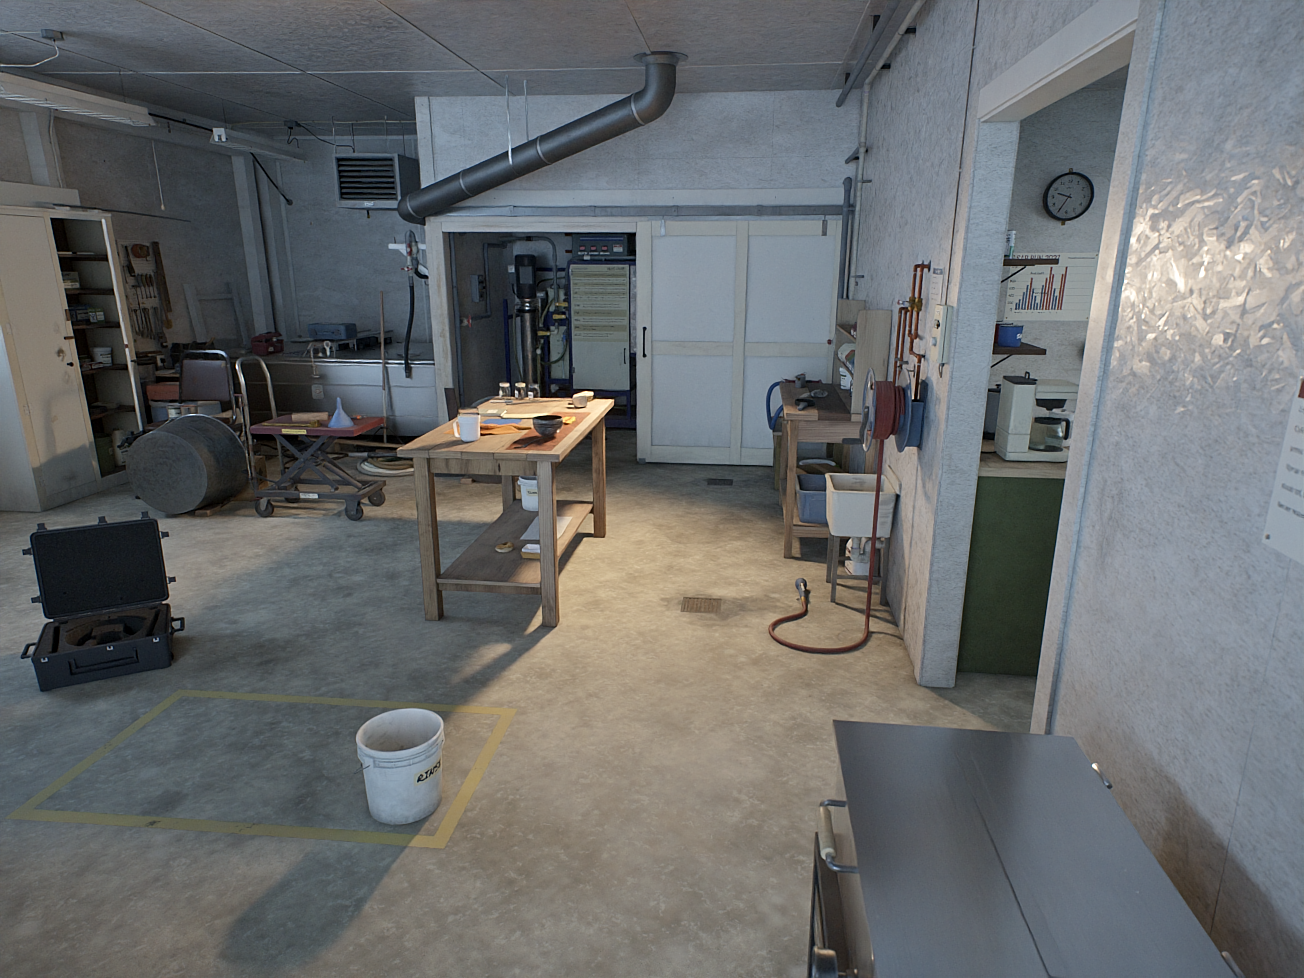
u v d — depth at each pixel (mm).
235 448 5748
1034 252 5110
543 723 3158
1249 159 1304
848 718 3200
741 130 6440
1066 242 5075
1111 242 1750
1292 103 1210
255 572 4667
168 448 5459
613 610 4168
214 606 4216
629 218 6699
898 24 4576
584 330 8205
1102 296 1782
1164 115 1578
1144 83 1639
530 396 5043
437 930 2198
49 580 3675
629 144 6561
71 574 3708
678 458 7117
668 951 2132
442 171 6784
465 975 2063
